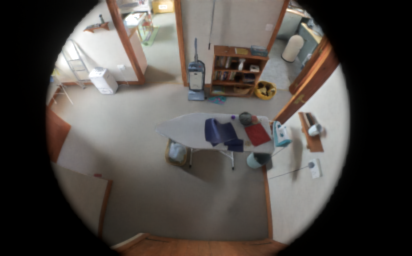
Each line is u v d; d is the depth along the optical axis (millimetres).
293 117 1322
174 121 1301
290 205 1215
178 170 1908
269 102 2534
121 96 2598
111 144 2093
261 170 1905
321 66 970
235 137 1206
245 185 1805
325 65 947
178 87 2713
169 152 1886
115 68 2416
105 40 1918
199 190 1777
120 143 2104
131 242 1083
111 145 2084
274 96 2612
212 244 1340
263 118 1322
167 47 3441
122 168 1907
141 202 1688
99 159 1963
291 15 3084
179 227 1551
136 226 1538
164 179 1845
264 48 1799
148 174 1875
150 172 1889
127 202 1680
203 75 2176
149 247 1089
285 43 3687
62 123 2031
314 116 1031
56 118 1892
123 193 1735
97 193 1503
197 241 1425
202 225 1565
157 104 2496
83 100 2560
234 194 1749
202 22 1686
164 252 1022
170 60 3155
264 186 1792
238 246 1268
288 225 1172
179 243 1310
